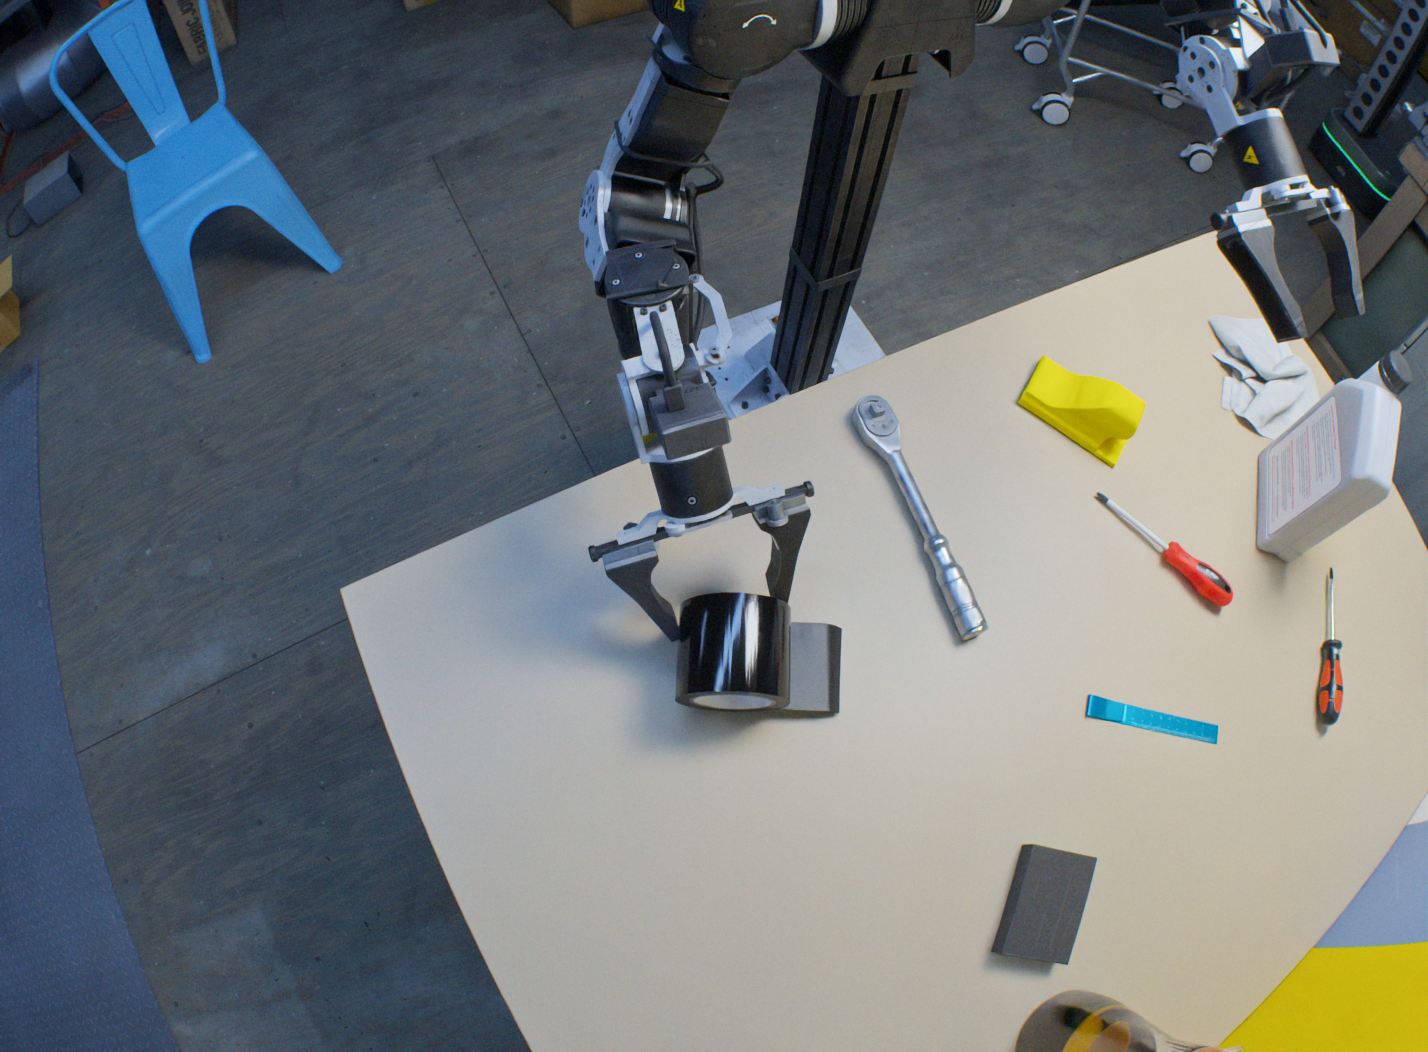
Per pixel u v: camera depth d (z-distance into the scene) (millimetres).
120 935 1185
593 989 567
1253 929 563
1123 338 844
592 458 1664
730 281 1864
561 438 1682
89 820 1284
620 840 621
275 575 1542
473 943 1263
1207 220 2075
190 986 1166
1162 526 744
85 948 1157
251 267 1894
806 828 627
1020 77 2313
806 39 523
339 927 1257
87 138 2239
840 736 659
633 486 751
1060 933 559
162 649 1462
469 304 1828
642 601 617
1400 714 646
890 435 755
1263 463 762
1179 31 440
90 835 1270
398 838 1338
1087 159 2143
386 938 1255
